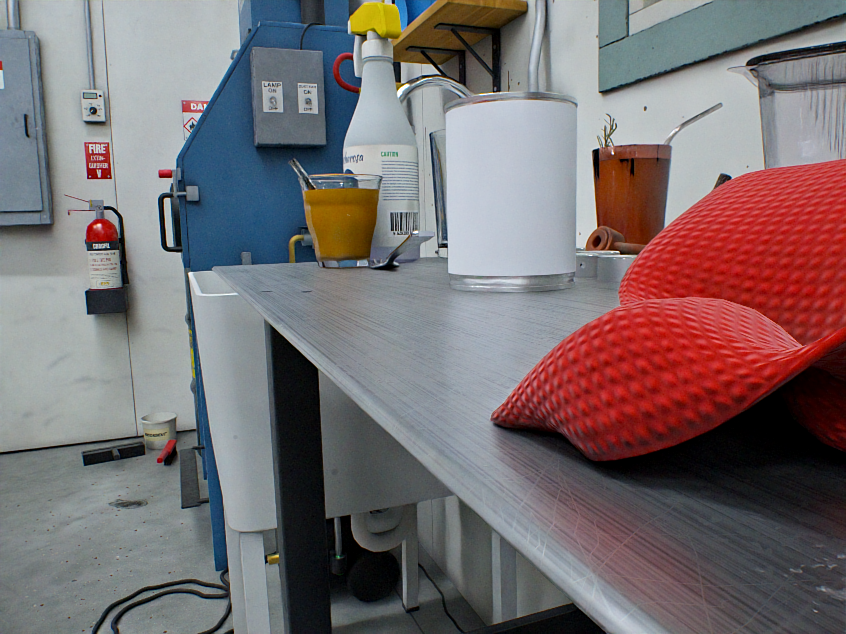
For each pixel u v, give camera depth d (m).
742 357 0.081
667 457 0.103
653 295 0.131
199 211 1.630
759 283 0.122
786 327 0.117
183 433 3.004
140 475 2.485
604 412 0.095
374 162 0.685
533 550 0.078
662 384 0.089
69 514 2.139
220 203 1.646
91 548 1.901
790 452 0.103
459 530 1.610
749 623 0.059
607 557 0.072
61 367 2.788
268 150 1.673
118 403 2.892
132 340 2.882
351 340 0.220
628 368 0.092
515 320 0.256
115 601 1.619
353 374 0.168
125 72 2.737
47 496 2.292
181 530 2.014
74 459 2.675
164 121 2.818
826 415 0.093
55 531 2.014
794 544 0.073
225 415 0.846
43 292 2.727
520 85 1.178
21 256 2.679
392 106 0.696
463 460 0.104
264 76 1.589
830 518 0.079
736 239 0.128
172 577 1.734
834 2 0.602
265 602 0.913
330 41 1.695
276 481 0.717
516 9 1.124
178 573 1.755
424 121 1.629
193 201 1.622
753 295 0.123
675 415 0.087
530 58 1.078
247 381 0.843
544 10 1.069
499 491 0.092
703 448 0.106
